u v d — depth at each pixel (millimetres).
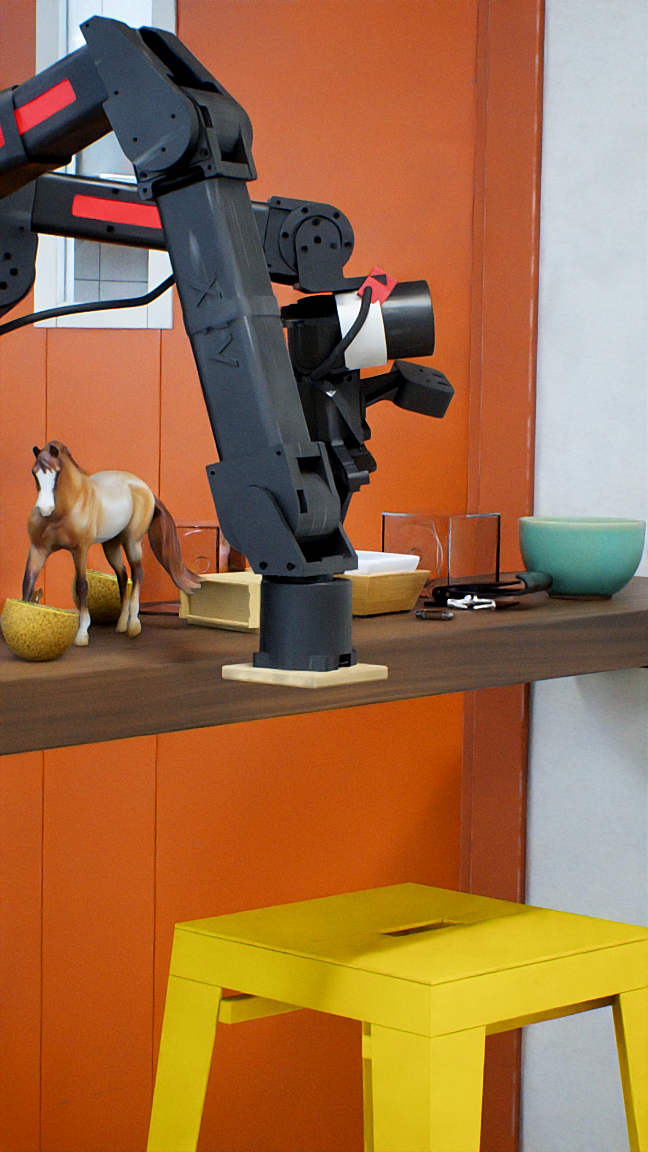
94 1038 3204
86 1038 3207
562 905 2933
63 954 3208
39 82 1915
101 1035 3201
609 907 2897
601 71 2847
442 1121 2230
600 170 2855
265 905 3131
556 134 2885
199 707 2001
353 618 2334
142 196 1881
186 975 2419
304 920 2452
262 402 1853
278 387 1868
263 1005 2411
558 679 2921
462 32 2991
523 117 2893
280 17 3049
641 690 2858
